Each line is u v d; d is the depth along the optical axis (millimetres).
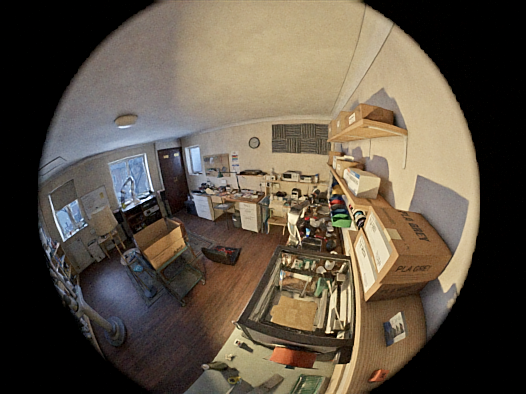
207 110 1547
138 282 1331
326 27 172
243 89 1029
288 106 1624
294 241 1017
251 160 2911
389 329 71
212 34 257
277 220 2790
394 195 360
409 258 102
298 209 895
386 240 165
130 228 2280
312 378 158
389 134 325
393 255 128
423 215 173
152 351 417
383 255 161
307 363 156
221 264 1999
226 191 3249
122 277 1281
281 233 2750
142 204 2544
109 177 1824
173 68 445
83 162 1009
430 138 114
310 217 1596
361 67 369
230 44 366
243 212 2742
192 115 1625
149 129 1620
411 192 244
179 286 1348
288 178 2470
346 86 721
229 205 3109
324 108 1527
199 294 1427
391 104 272
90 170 1254
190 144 3500
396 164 339
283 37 316
